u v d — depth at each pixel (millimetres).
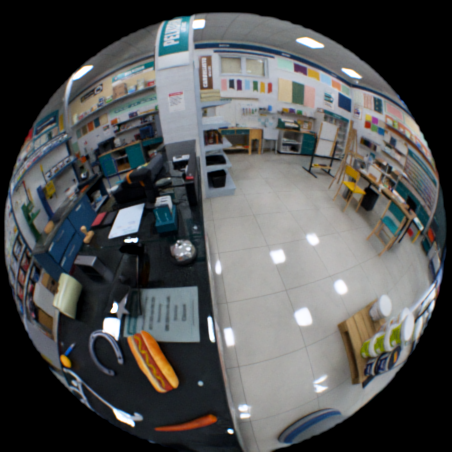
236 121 3962
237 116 3844
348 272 1428
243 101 3504
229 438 83
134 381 195
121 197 692
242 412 583
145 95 2885
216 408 169
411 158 1441
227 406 171
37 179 688
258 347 1022
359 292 1220
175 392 194
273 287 1416
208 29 901
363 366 529
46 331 552
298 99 3486
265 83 3128
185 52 852
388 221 1392
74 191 1337
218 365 251
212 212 2296
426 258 1071
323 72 2353
